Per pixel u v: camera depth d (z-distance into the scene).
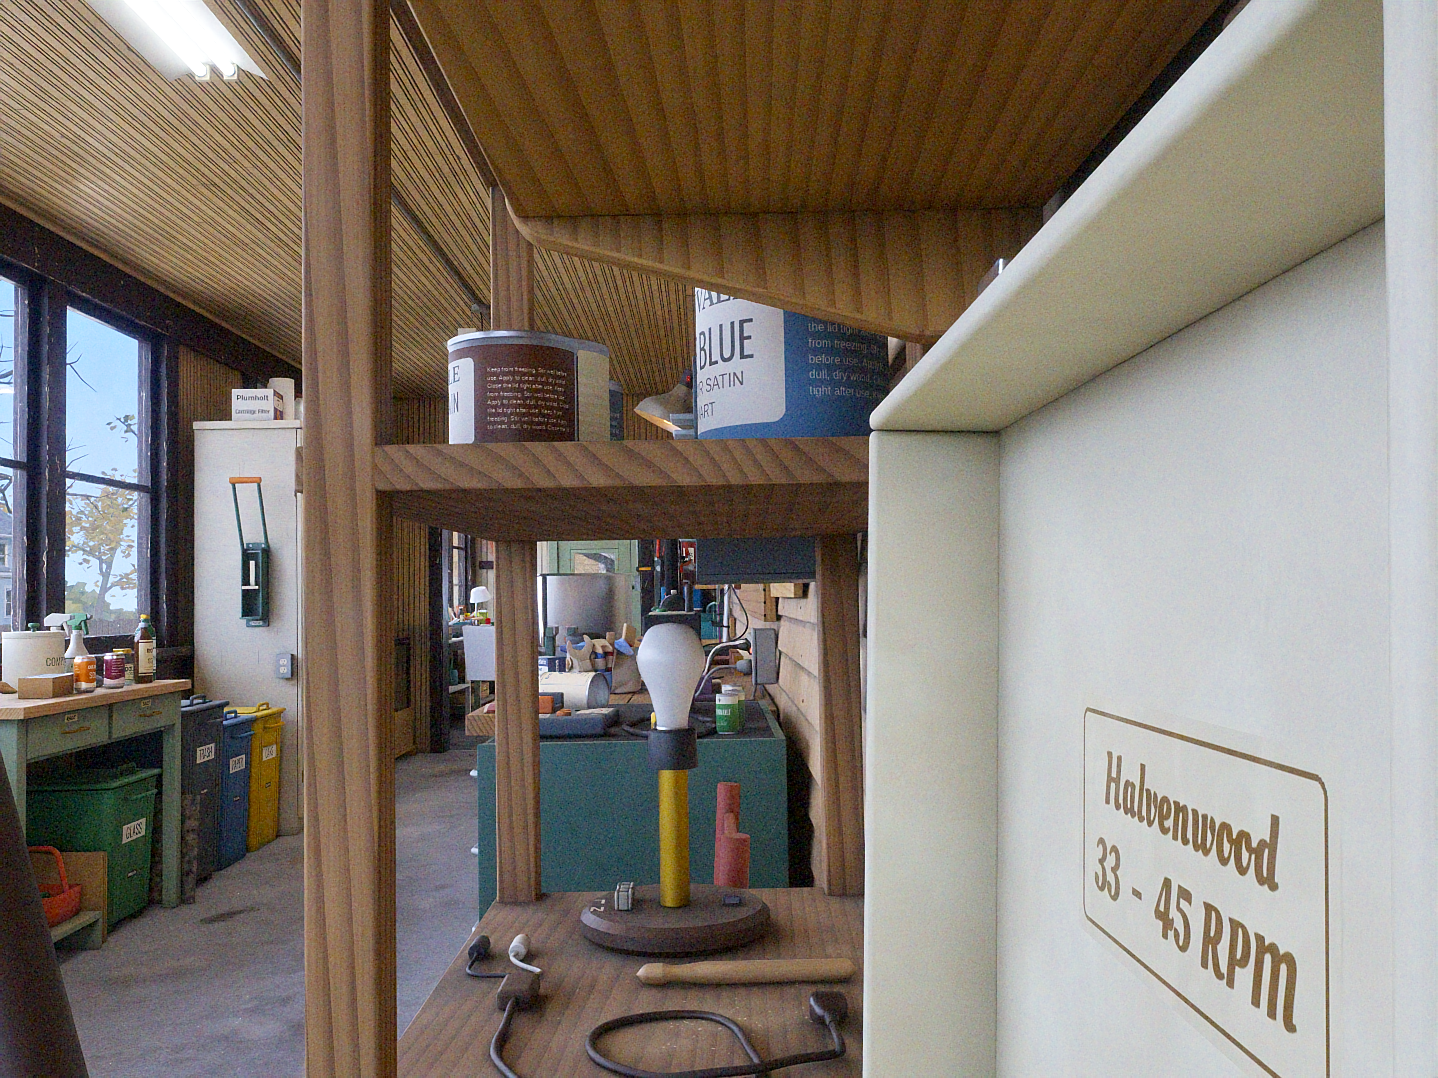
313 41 0.578
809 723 1.785
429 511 0.707
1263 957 0.243
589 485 0.570
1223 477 0.267
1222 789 0.264
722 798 1.571
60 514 4.838
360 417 0.570
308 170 0.575
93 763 4.664
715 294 0.661
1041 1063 0.401
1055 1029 0.385
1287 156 0.177
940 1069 0.461
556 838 1.719
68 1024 0.064
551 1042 0.730
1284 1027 0.234
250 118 3.778
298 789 5.897
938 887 0.464
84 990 3.566
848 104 0.385
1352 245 0.215
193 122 3.805
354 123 0.576
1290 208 0.200
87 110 3.698
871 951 0.463
